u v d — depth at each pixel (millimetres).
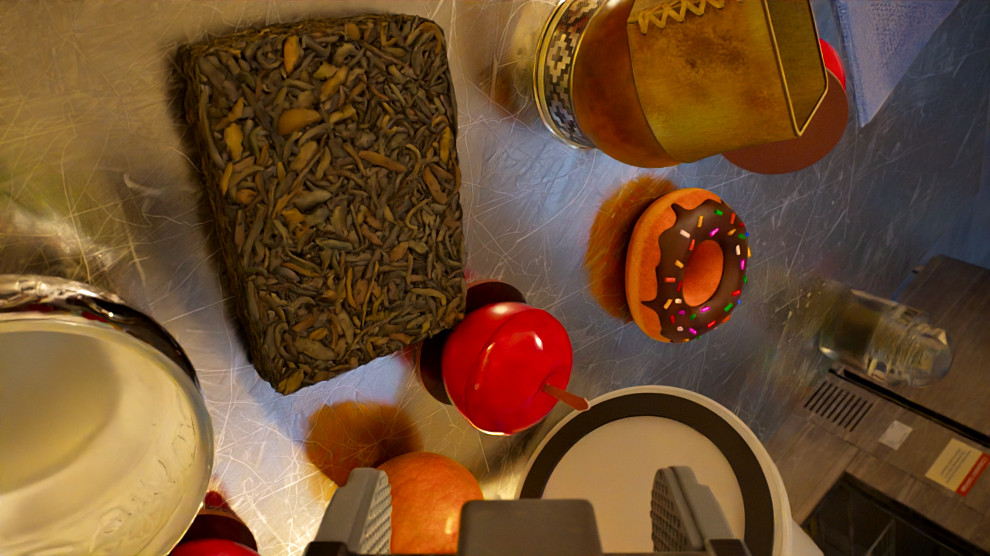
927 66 595
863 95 535
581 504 164
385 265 300
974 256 3663
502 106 336
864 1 487
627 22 295
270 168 253
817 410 2528
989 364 2398
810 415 2526
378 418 361
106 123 237
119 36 230
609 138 321
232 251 264
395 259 301
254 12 253
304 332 287
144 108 242
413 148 286
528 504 165
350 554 181
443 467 351
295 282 276
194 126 249
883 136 592
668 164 332
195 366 289
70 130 231
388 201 288
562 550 149
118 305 222
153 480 271
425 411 379
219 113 236
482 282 365
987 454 2215
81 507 267
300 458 340
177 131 252
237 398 306
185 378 226
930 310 2619
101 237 249
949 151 692
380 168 281
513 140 348
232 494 323
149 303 268
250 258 262
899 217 675
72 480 269
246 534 331
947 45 603
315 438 341
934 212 727
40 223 236
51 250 241
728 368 573
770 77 275
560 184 379
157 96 243
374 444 366
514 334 327
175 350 236
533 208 373
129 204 251
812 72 326
